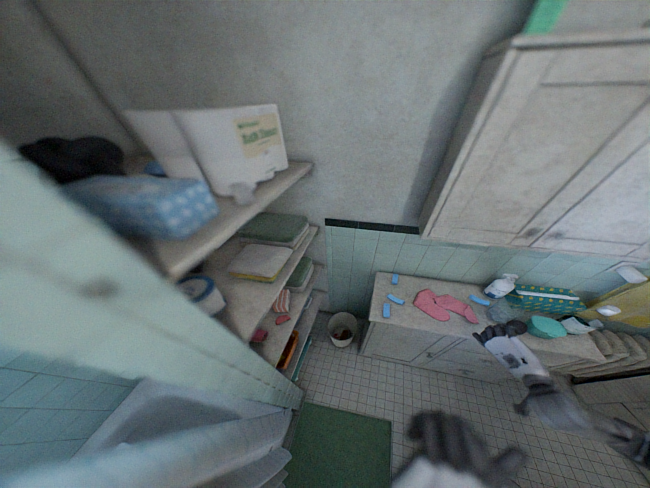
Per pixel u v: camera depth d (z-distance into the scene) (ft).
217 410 3.275
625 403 3.495
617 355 3.270
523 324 2.729
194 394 3.330
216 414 3.379
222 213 1.429
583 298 3.269
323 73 1.800
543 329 2.575
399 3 1.422
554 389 1.697
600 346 3.305
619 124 1.306
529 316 2.946
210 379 1.220
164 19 1.744
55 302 0.536
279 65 1.821
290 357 3.608
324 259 3.952
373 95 1.846
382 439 3.697
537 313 2.984
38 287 0.503
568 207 1.751
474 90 1.576
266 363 2.007
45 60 1.973
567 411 1.511
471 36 1.468
